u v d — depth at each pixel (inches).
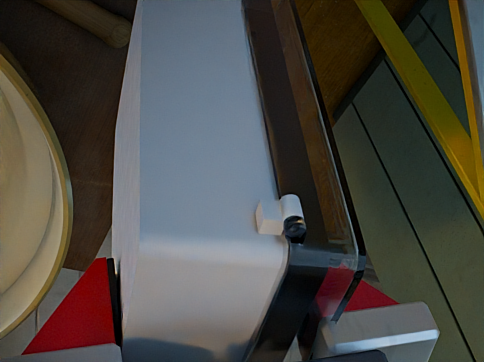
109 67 16.43
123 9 15.33
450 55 52.36
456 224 48.47
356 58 62.49
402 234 52.93
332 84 64.10
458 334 46.66
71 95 16.70
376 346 6.54
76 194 19.24
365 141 58.70
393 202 54.40
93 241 20.86
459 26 18.58
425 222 51.07
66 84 16.40
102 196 19.60
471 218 47.39
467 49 18.63
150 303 5.85
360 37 60.76
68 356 5.82
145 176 5.73
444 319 47.94
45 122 11.26
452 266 48.14
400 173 54.28
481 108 20.08
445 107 28.92
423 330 6.70
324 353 6.58
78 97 16.81
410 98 54.77
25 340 47.69
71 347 6.05
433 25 53.89
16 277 15.07
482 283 45.67
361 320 6.65
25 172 13.55
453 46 51.58
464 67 20.00
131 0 15.21
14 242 14.60
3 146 14.34
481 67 18.82
